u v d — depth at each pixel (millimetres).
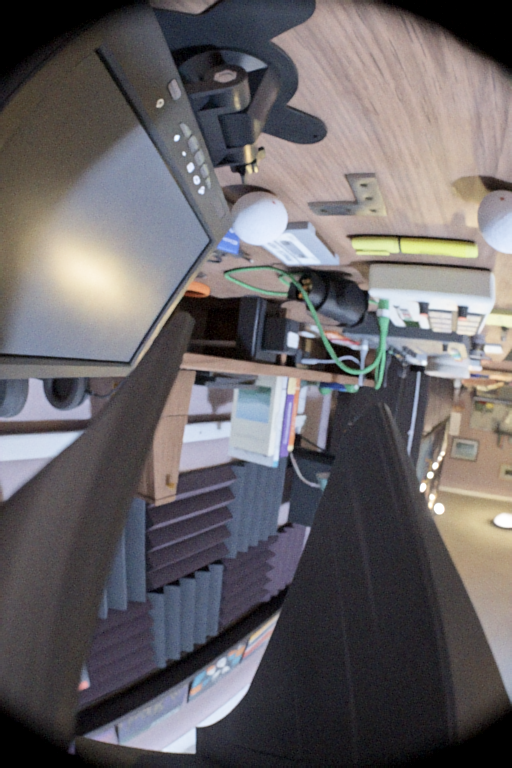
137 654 745
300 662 58
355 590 55
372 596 51
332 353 415
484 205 172
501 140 123
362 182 209
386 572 51
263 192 244
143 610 746
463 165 161
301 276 460
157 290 186
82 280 120
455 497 4915
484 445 4985
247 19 81
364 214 259
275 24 83
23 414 533
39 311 107
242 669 1296
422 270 350
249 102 109
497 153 136
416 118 132
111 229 116
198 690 1009
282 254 380
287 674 59
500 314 457
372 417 70
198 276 521
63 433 581
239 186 247
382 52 91
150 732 816
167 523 822
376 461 64
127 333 185
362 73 109
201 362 540
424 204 225
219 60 102
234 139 130
